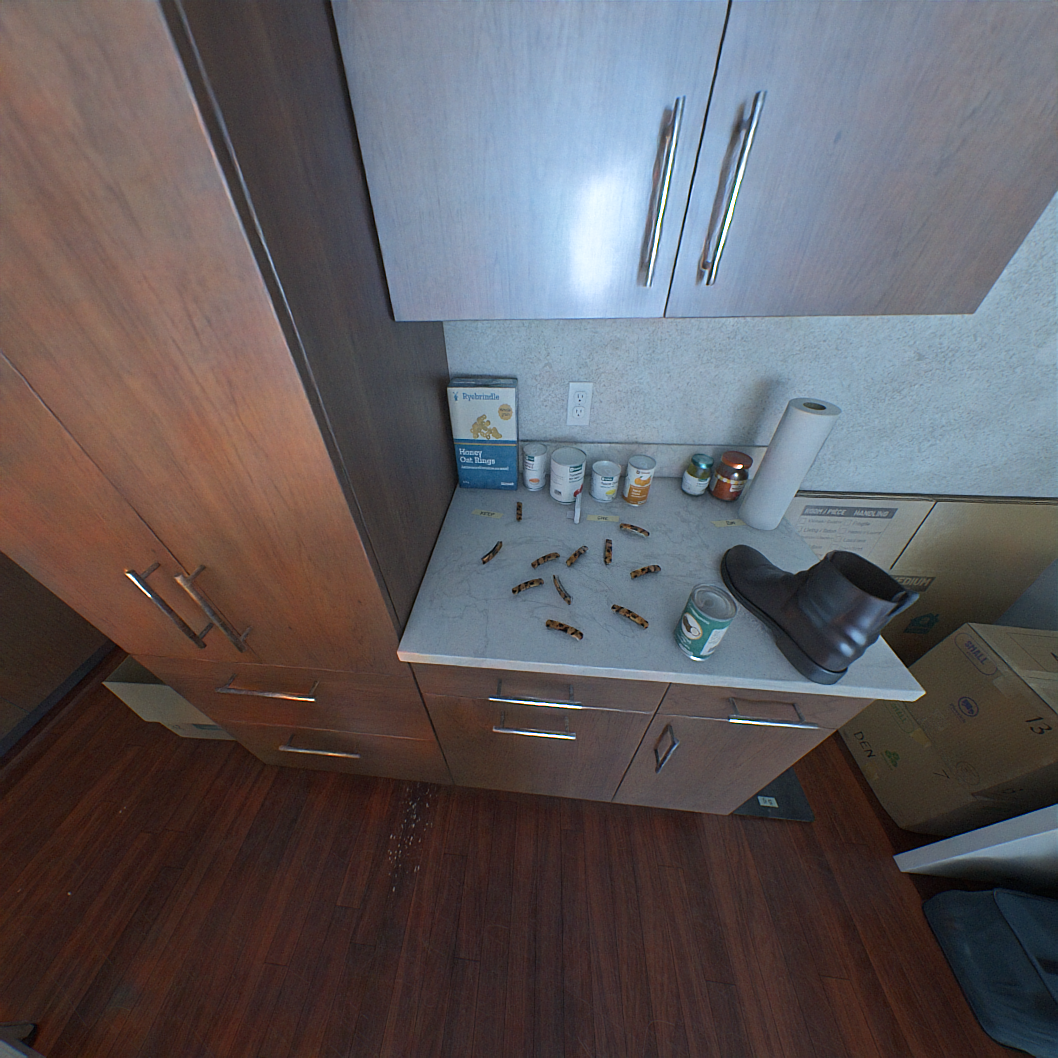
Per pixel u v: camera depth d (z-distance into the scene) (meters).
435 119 0.448
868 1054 0.852
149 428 0.436
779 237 0.484
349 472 0.479
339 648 0.716
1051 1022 0.759
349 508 0.486
